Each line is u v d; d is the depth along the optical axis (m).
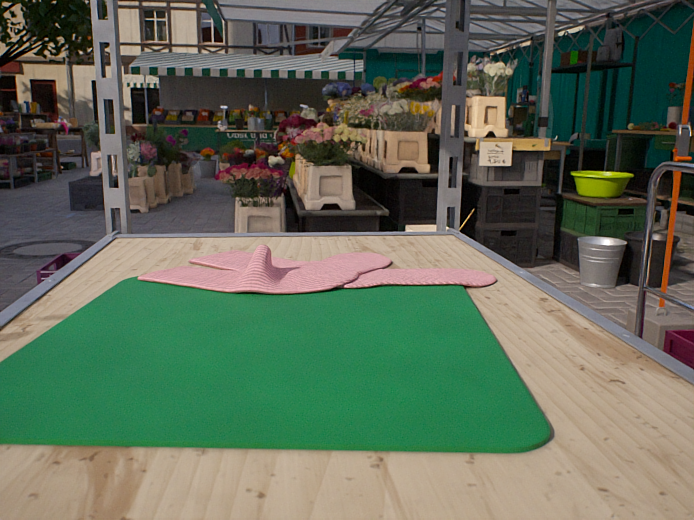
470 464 0.335
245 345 0.495
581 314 0.596
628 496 0.308
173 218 6.225
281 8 8.577
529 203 4.389
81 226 5.698
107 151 0.950
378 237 0.981
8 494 0.303
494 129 4.211
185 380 0.428
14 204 7.059
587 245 3.784
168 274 0.697
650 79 7.472
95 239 5.112
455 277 0.709
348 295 0.641
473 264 0.804
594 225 4.007
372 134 4.726
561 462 0.338
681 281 4.003
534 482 0.319
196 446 0.348
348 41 10.611
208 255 0.815
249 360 0.465
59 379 0.426
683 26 6.834
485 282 0.698
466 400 0.403
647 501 0.304
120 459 0.335
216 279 0.679
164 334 0.518
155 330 0.527
